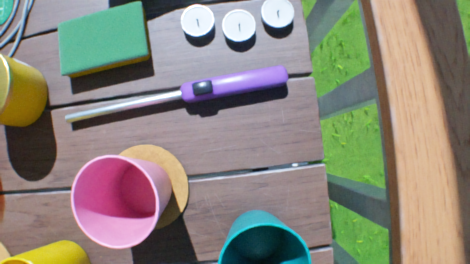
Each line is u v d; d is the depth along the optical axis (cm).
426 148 25.9
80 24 41.4
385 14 26.4
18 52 44.1
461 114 26.1
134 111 43.8
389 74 26.2
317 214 43.4
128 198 42.3
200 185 43.5
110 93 43.9
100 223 33.4
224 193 43.4
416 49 26.3
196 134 43.8
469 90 26.2
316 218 43.4
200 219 43.3
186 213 43.3
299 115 44.0
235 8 44.6
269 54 44.3
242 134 43.8
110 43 41.3
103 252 42.9
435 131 26.0
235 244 42.7
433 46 26.4
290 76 45.2
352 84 42.3
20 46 44.1
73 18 44.4
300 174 43.6
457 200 25.7
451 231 25.6
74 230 43.0
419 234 25.6
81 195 31.9
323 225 43.3
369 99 37.7
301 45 44.4
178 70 44.1
